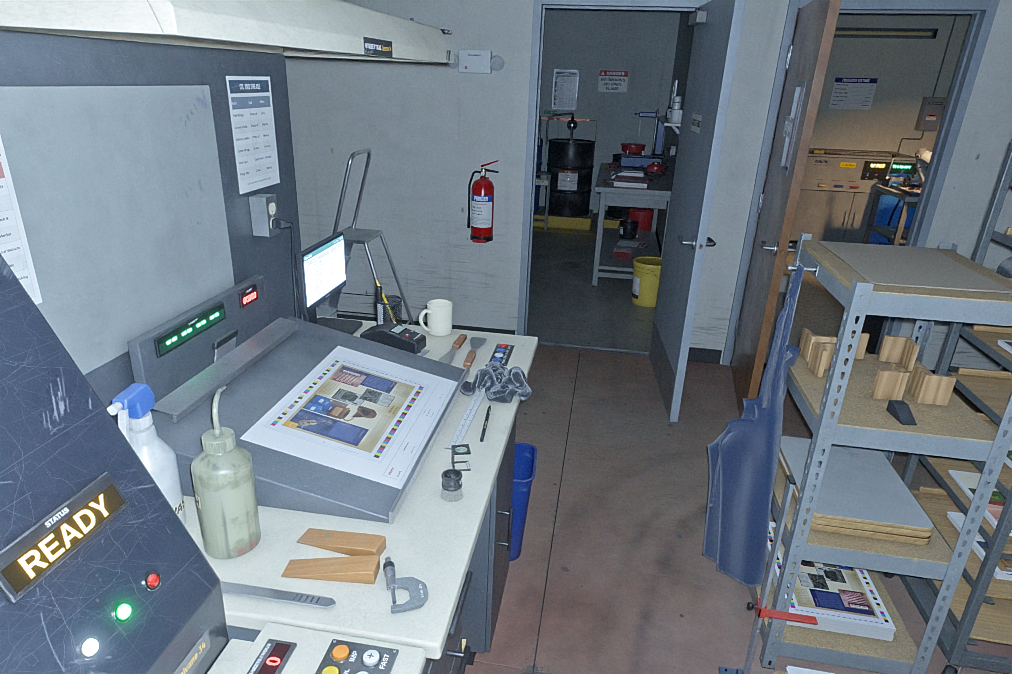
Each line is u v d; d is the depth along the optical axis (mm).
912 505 2054
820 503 2043
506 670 2098
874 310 1678
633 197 5629
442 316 1998
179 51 1426
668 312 3888
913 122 7769
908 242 4031
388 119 4210
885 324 4229
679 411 3780
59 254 1160
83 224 1206
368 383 1581
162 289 1435
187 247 1506
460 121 4140
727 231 4117
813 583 2276
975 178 3789
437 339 2002
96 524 753
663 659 2162
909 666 2056
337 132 4296
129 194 1312
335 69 4152
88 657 702
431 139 4211
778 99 3791
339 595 1017
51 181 1130
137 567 789
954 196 3840
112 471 798
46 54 1105
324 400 1467
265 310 1804
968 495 2133
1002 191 2016
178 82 1431
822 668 2159
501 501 1968
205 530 1065
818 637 2122
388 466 1309
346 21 1121
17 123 1059
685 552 2652
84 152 1193
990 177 3775
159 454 1086
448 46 1762
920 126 7658
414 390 1605
